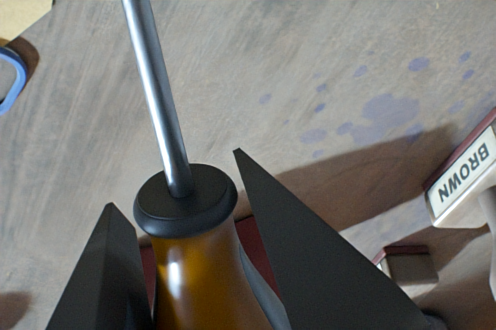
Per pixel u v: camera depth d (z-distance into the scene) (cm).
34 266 41.2
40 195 36.4
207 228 16.8
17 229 38.2
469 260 50.4
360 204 42.2
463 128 38.4
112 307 17.3
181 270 17.5
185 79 32.0
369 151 38.4
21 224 37.9
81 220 38.6
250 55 31.6
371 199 42.0
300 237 15.8
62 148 34.0
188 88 32.4
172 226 16.7
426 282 46.1
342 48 32.2
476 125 38.4
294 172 38.7
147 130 34.1
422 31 32.3
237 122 34.8
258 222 16.6
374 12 30.9
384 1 30.5
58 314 17.0
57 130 33.0
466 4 31.4
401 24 31.7
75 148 34.1
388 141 38.1
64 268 41.9
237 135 35.5
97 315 16.6
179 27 29.6
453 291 53.9
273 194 16.9
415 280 45.9
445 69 34.5
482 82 35.7
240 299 18.0
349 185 40.5
